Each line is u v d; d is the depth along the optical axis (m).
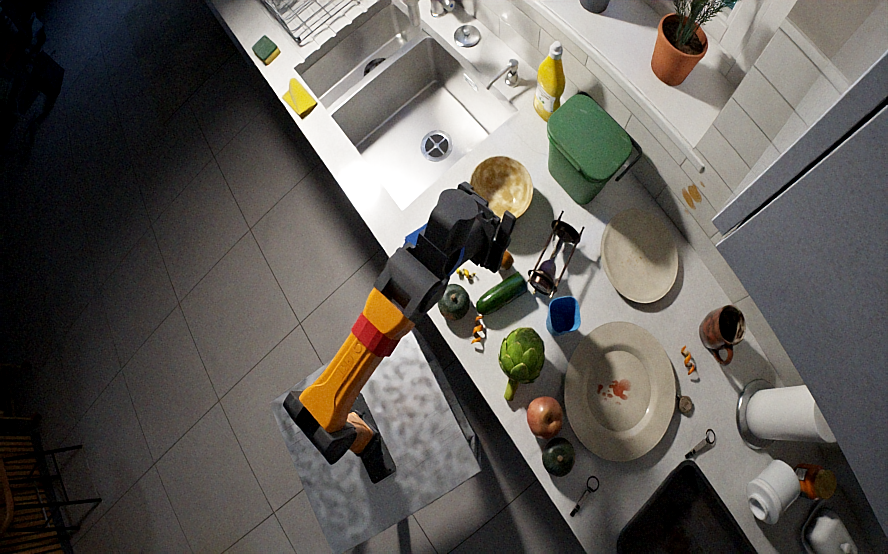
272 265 2.088
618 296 0.838
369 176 1.032
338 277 1.991
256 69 2.439
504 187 0.939
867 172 0.153
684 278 0.808
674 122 0.676
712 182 0.650
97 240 2.485
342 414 0.555
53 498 2.122
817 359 0.260
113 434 2.123
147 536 1.938
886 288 0.168
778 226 0.247
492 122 1.162
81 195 2.651
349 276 1.979
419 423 0.964
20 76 3.490
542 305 0.873
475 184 0.926
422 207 0.982
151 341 2.181
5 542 1.614
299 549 1.755
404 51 1.148
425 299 0.537
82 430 2.191
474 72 1.059
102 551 1.985
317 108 1.118
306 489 0.988
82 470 2.133
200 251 2.221
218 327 2.089
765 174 0.237
